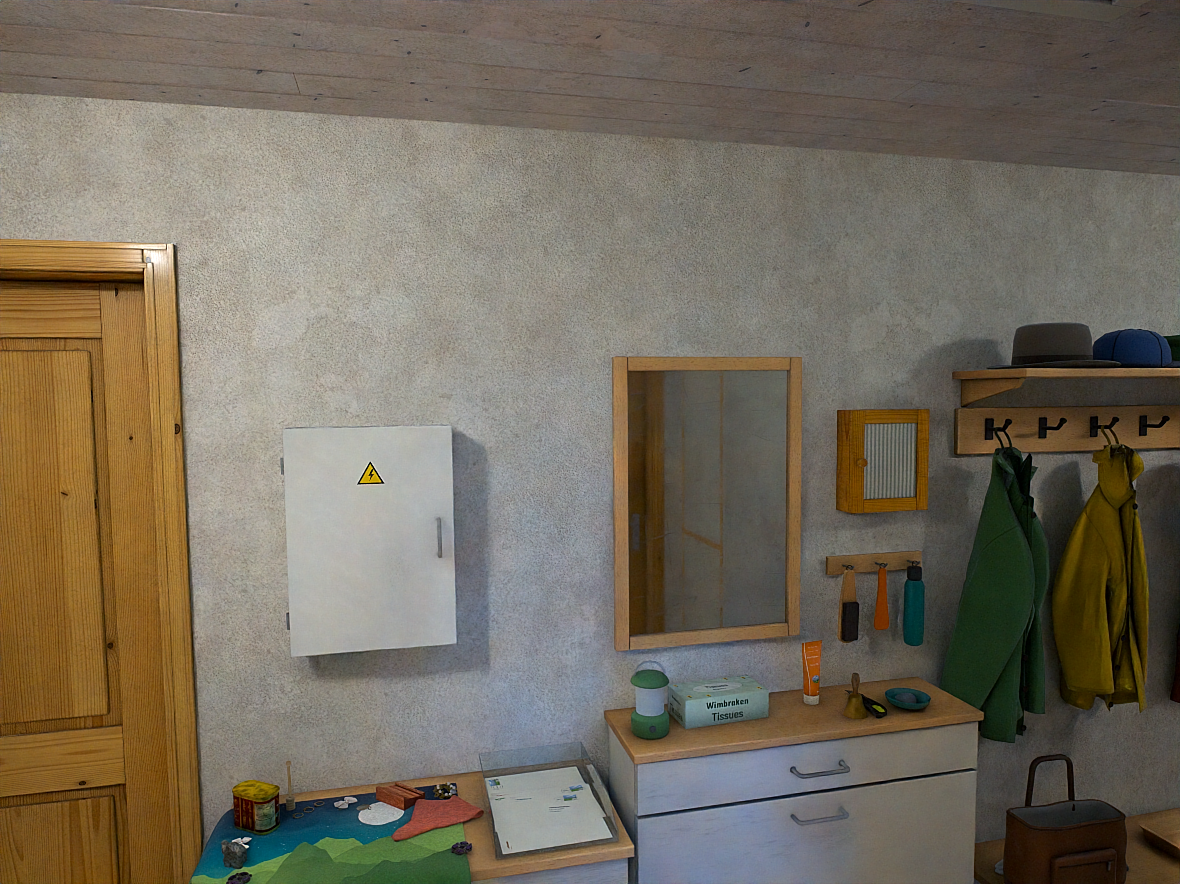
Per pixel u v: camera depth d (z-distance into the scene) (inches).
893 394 84.34
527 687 76.81
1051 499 90.09
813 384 82.02
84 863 72.45
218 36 53.94
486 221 73.03
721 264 78.77
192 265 67.40
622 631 77.77
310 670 71.86
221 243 67.83
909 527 85.86
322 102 66.33
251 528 69.88
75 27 52.31
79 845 72.25
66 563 70.53
